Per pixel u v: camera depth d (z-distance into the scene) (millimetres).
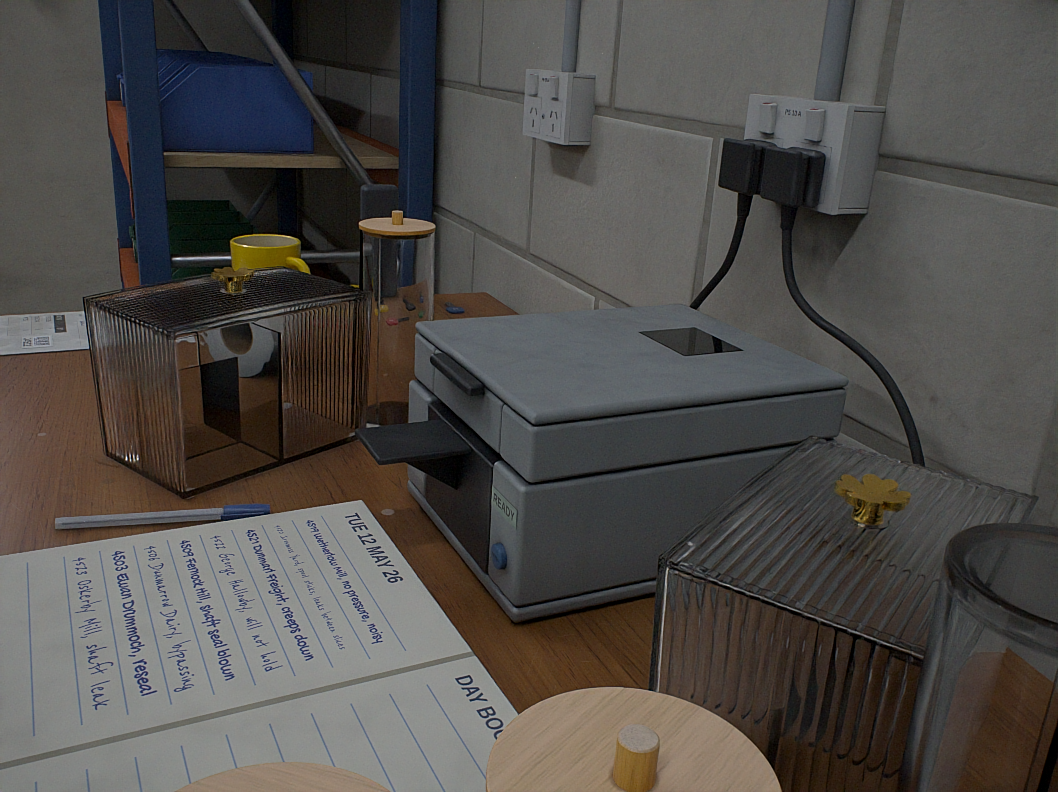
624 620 609
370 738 466
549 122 1116
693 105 911
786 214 722
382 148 1713
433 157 1556
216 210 2364
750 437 624
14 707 472
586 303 1144
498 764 216
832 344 765
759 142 755
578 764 217
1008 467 625
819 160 699
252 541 639
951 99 640
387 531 700
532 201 1265
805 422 641
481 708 492
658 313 775
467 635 583
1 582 575
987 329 631
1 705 473
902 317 697
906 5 668
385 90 1825
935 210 661
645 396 586
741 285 866
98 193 2556
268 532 651
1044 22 574
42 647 518
